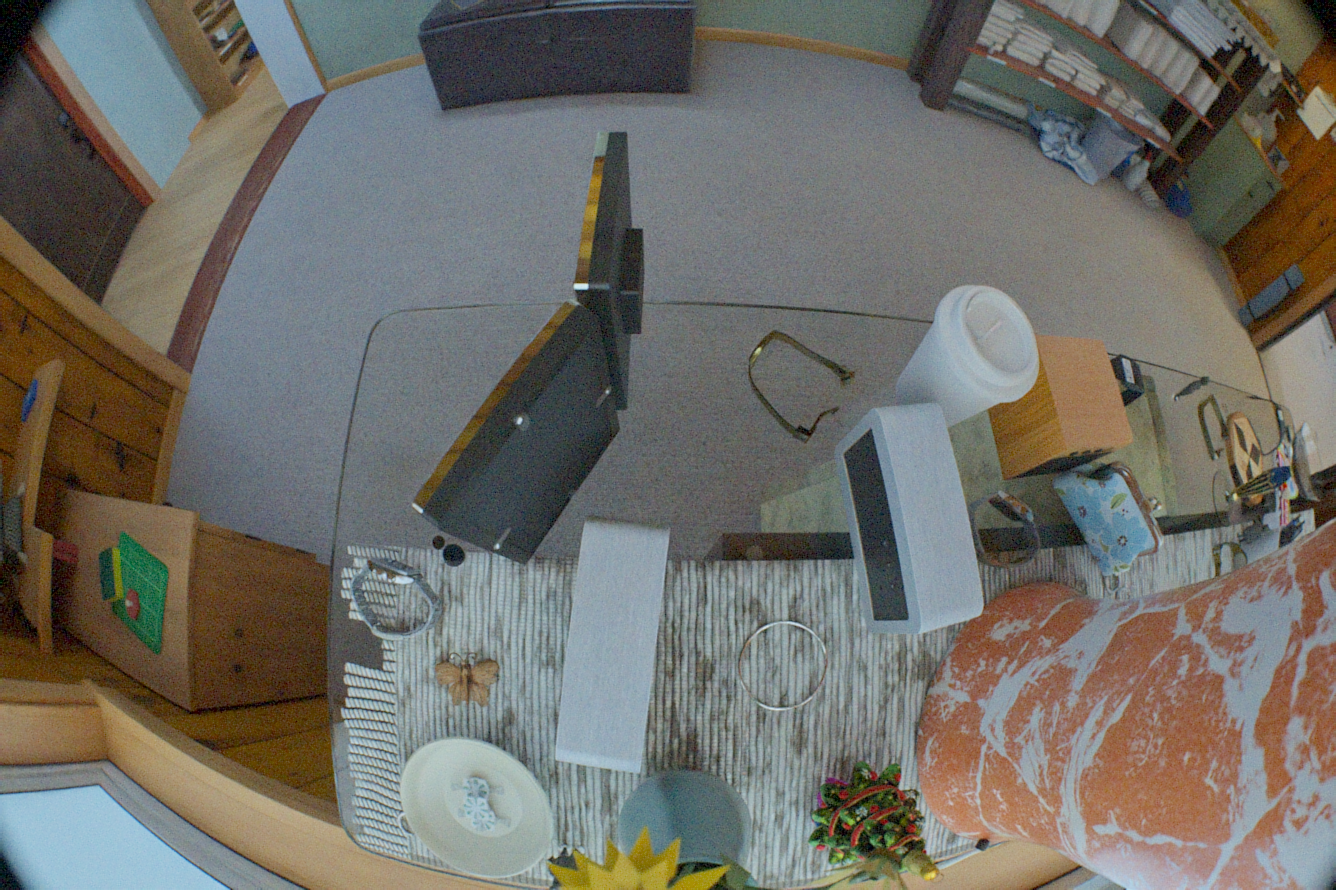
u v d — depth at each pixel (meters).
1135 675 0.188
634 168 1.468
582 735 0.279
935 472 0.327
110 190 1.171
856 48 1.674
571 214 1.412
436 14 1.148
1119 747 0.171
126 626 0.560
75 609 0.543
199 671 0.598
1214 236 1.573
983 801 0.289
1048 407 0.360
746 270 1.372
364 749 0.352
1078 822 0.182
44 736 0.186
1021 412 0.398
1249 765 0.074
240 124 1.664
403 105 1.589
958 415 0.387
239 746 0.516
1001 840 0.314
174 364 1.156
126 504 0.626
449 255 1.369
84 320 0.675
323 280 1.349
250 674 0.753
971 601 0.305
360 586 0.383
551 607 0.395
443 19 1.149
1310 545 0.094
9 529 0.340
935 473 0.327
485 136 1.513
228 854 0.314
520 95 1.534
